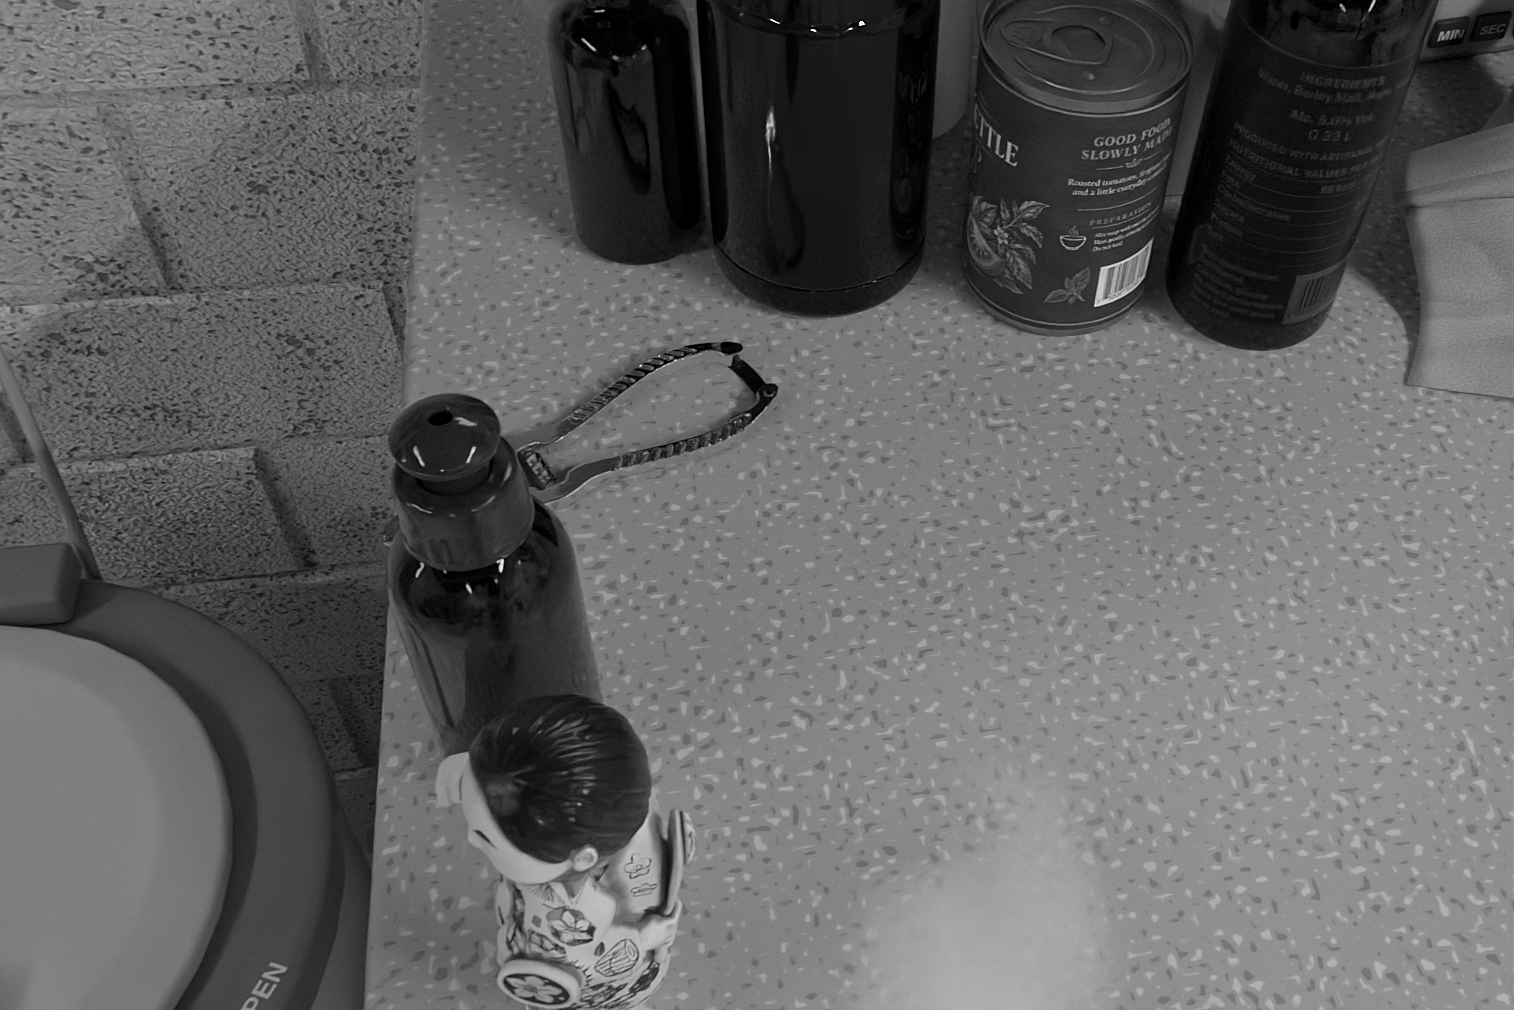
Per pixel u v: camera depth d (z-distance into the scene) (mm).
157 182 741
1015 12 503
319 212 772
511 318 528
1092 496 498
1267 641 467
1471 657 469
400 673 435
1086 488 500
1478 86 665
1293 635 469
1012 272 526
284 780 708
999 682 450
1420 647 470
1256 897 413
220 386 843
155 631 753
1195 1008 391
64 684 708
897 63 470
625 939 314
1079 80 482
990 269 533
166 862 659
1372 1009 395
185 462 878
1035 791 428
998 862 413
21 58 682
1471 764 445
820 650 452
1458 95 660
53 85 695
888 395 520
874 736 435
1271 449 518
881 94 474
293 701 737
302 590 977
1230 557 487
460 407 332
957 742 436
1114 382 532
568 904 300
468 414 331
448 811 410
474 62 618
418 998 377
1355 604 479
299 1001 657
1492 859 426
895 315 545
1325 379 542
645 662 444
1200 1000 393
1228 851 421
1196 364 541
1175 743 441
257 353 831
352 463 907
